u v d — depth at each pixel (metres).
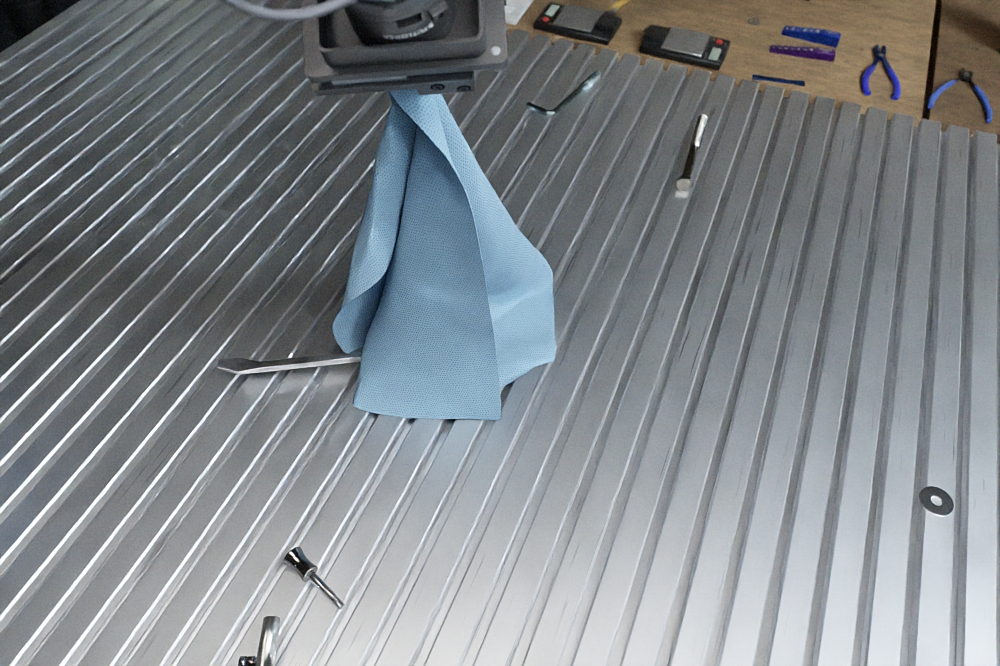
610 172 0.893
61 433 0.654
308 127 0.928
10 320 0.732
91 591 0.569
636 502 0.619
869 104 1.097
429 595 0.570
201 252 0.797
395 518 0.621
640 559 0.602
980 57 1.254
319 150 0.901
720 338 0.728
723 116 0.973
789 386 0.694
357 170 0.878
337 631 0.564
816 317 0.746
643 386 0.692
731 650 0.547
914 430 0.666
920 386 0.696
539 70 1.012
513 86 0.988
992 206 0.852
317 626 0.554
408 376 0.651
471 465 0.653
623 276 0.778
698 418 0.671
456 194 0.514
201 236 0.807
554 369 0.718
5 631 0.550
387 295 0.616
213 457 0.641
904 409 0.680
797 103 0.972
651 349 0.719
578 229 0.821
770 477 0.635
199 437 0.667
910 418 0.674
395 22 0.370
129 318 0.735
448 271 0.566
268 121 0.943
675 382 0.695
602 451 0.650
